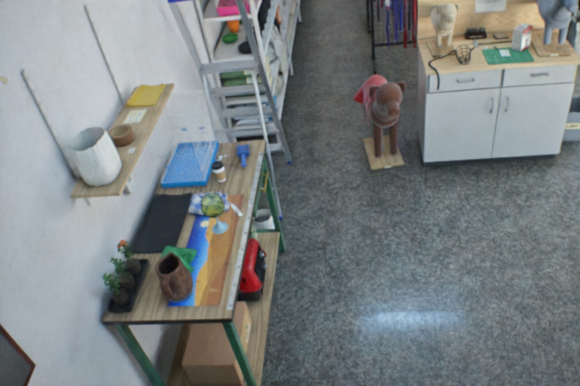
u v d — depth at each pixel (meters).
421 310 2.942
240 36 4.065
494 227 3.349
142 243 2.343
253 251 2.796
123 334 2.150
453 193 3.643
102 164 1.843
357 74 5.136
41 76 1.782
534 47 3.353
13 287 1.571
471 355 2.690
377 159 4.024
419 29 3.626
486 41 3.483
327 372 2.726
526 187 3.591
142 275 2.179
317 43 5.798
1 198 1.545
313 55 5.585
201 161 2.792
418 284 3.083
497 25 3.568
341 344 2.843
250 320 2.747
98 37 2.177
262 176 2.842
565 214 3.349
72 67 1.987
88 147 1.941
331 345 2.846
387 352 2.769
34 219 1.705
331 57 5.492
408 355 2.739
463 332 2.800
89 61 2.118
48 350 1.723
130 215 2.409
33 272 1.680
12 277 1.571
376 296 3.056
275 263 3.099
